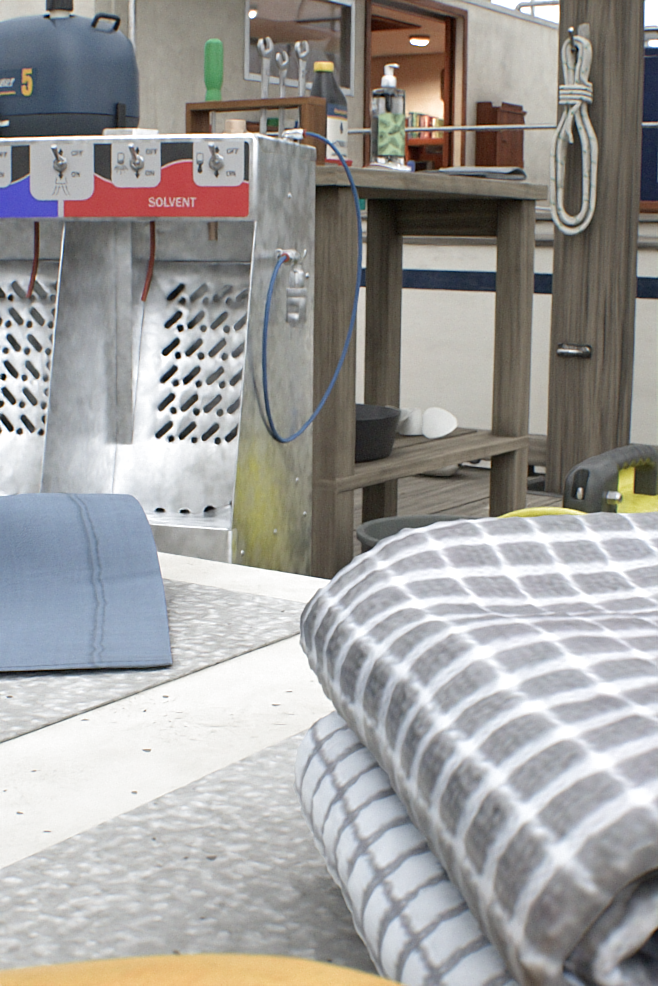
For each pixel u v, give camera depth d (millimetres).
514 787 194
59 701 428
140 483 1803
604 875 171
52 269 1853
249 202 1566
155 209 1595
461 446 2940
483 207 3072
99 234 1726
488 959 212
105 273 1750
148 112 6212
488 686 223
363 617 268
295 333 1737
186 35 6354
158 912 294
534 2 8980
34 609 523
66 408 1671
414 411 3065
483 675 225
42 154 1619
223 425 1781
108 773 374
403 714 235
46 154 1618
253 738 403
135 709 426
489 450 2980
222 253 1826
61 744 395
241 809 349
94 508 547
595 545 292
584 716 203
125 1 6008
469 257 5099
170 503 1792
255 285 1582
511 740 203
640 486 2011
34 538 535
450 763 211
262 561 1667
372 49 10408
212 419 1785
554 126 4843
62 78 3104
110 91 3156
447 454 2838
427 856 244
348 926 289
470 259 5098
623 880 171
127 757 386
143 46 6134
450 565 281
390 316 3218
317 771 292
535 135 9229
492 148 8539
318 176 2421
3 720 410
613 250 4171
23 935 282
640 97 4149
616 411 4265
